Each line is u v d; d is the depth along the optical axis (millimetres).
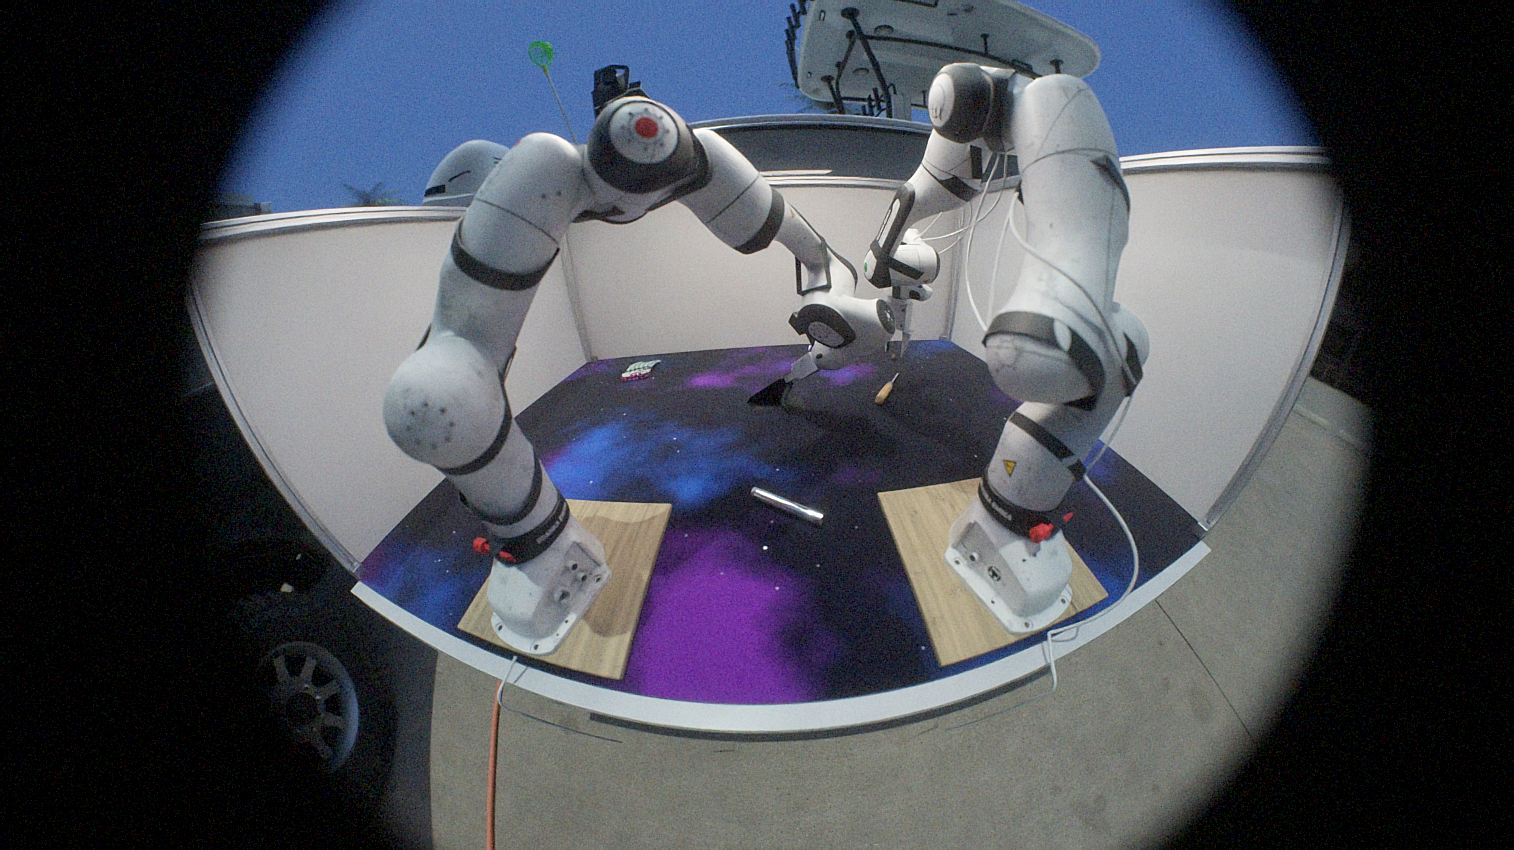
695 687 255
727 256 1208
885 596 353
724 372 1126
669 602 357
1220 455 245
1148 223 355
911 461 610
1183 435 334
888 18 1448
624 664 265
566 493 551
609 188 248
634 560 406
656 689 248
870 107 2288
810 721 221
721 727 216
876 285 637
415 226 433
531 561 284
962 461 590
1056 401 210
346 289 281
